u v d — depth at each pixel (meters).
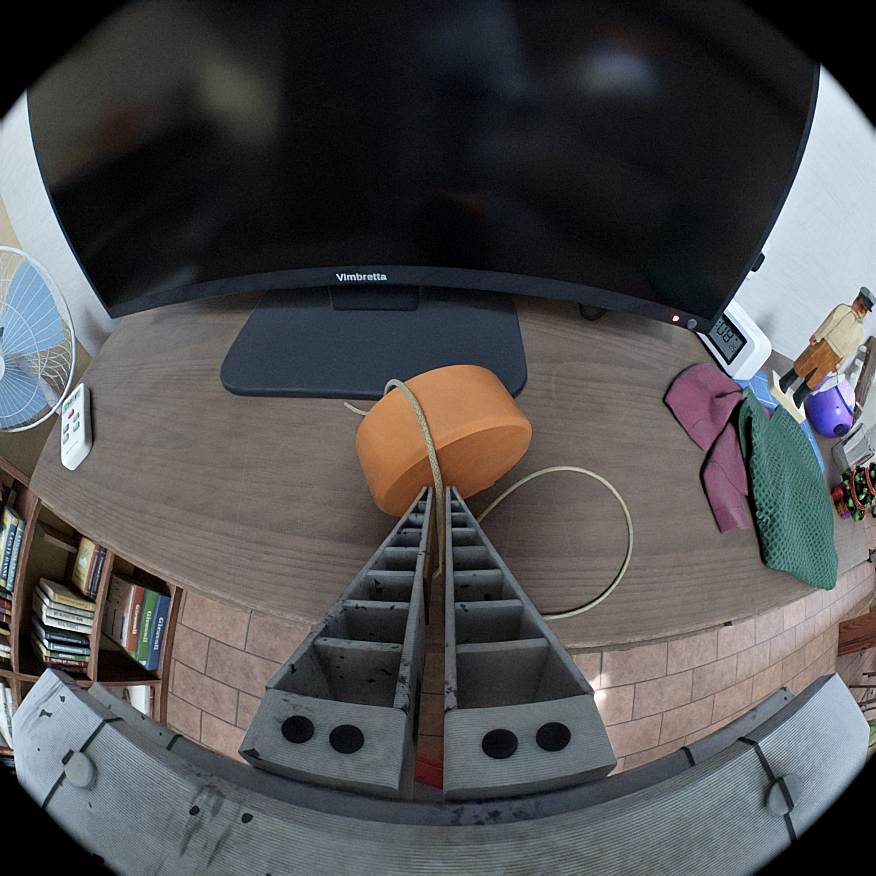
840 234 0.138
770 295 0.319
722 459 0.241
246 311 0.341
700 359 0.331
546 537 0.216
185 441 0.245
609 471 0.244
